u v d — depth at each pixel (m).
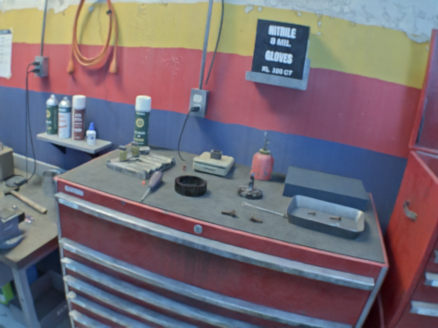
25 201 1.557
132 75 1.561
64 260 1.164
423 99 1.063
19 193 1.657
